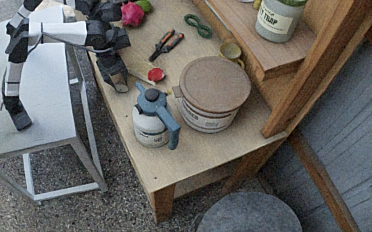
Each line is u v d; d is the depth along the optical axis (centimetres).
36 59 128.7
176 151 109.5
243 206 127.4
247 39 78.5
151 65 123.0
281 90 109.7
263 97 123.1
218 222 123.5
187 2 146.8
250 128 116.4
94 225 174.2
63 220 173.1
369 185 110.2
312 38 81.5
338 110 113.3
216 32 138.1
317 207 151.4
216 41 135.6
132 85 120.8
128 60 126.5
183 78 101.0
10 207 171.8
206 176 160.2
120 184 188.2
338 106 112.0
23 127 111.9
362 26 65.2
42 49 131.7
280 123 105.7
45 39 87.0
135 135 110.9
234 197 130.8
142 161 106.5
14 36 85.1
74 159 192.7
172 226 178.8
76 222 173.7
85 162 136.5
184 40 134.2
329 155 127.5
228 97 99.5
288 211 129.3
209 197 189.6
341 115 112.2
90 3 100.3
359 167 111.8
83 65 228.0
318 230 155.2
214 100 98.5
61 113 117.2
